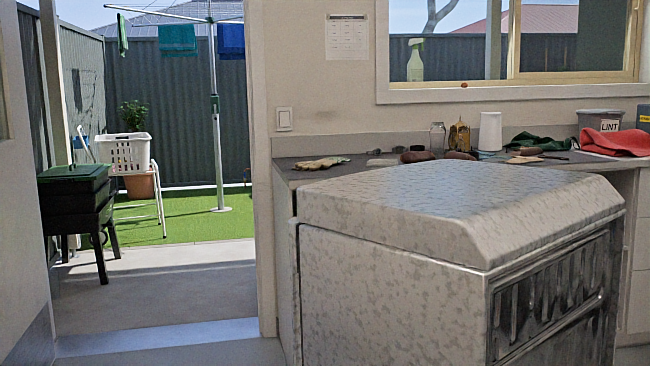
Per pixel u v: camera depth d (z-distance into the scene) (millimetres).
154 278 3661
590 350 1530
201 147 6642
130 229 4912
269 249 2697
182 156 6596
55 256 3914
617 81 3059
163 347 2698
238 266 3860
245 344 2711
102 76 6074
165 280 3619
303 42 2574
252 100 2572
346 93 2654
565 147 2649
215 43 6444
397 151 2654
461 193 1381
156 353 2639
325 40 2590
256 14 2494
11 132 2221
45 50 3840
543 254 1291
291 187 2045
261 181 2631
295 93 2608
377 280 1296
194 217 5292
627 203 2418
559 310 1356
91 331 2889
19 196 2251
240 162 6756
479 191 1399
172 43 5940
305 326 1527
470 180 1549
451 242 1142
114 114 6387
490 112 2725
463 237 1118
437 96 2725
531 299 1256
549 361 1352
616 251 1604
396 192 1414
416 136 2738
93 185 3479
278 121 2606
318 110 2643
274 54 2558
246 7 2519
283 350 2633
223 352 2635
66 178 3409
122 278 3674
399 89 2730
